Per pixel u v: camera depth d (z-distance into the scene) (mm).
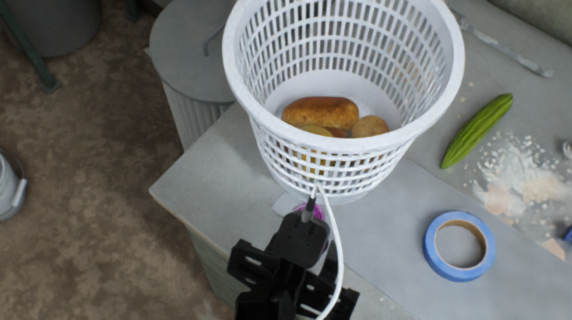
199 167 931
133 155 1910
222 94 1334
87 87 2033
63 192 1848
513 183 919
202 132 1501
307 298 647
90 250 1760
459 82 675
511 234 876
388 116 928
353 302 606
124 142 1933
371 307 829
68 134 1946
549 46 1046
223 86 1344
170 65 1371
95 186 1858
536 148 949
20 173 1878
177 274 1727
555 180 922
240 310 586
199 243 1122
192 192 910
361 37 1053
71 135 1944
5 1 1660
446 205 897
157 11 2118
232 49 696
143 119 1974
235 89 670
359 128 872
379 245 867
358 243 868
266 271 632
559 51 1040
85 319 1665
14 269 1732
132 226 1796
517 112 981
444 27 721
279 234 563
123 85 2038
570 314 821
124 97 2015
